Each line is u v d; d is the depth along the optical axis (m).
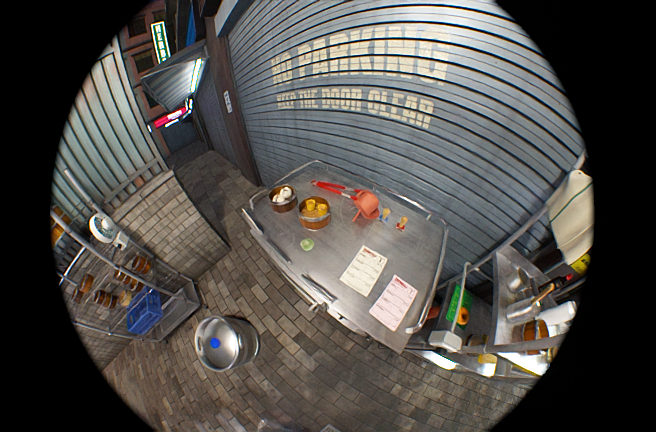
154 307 0.509
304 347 0.798
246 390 0.479
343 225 0.541
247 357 0.588
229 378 0.521
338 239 0.498
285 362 0.700
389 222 0.540
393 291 0.355
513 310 0.130
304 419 0.355
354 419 0.342
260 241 0.637
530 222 0.163
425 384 0.435
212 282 1.130
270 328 0.895
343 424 0.317
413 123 0.453
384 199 0.637
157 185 0.556
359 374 0.618
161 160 0.552
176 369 0.403
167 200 0.669
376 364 0.659
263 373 0.613
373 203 0.497
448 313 0.460
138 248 0.520
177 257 0.866
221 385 0.455
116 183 0.318
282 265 0.555
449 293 0.536
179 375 0.374
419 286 0.352
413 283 0.362
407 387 0.463
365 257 0.444
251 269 1.275
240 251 1.416
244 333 0.680
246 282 1.175
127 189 0.413
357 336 0.845
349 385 0.562
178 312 0.741
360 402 0.446
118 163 0.296
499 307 0.176
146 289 0.531
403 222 0.473
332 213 0.585
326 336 0.864
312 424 0.324
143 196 0.485
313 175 0.791
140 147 0.407
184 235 0.884
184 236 0.886
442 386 0.368
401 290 0.353
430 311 0.697
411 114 0.434
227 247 1.358
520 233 0.204
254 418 0.307
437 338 0.290
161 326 0.574
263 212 0.603
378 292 0.360
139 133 0.355
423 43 0.201
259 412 0.357
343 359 0.720
